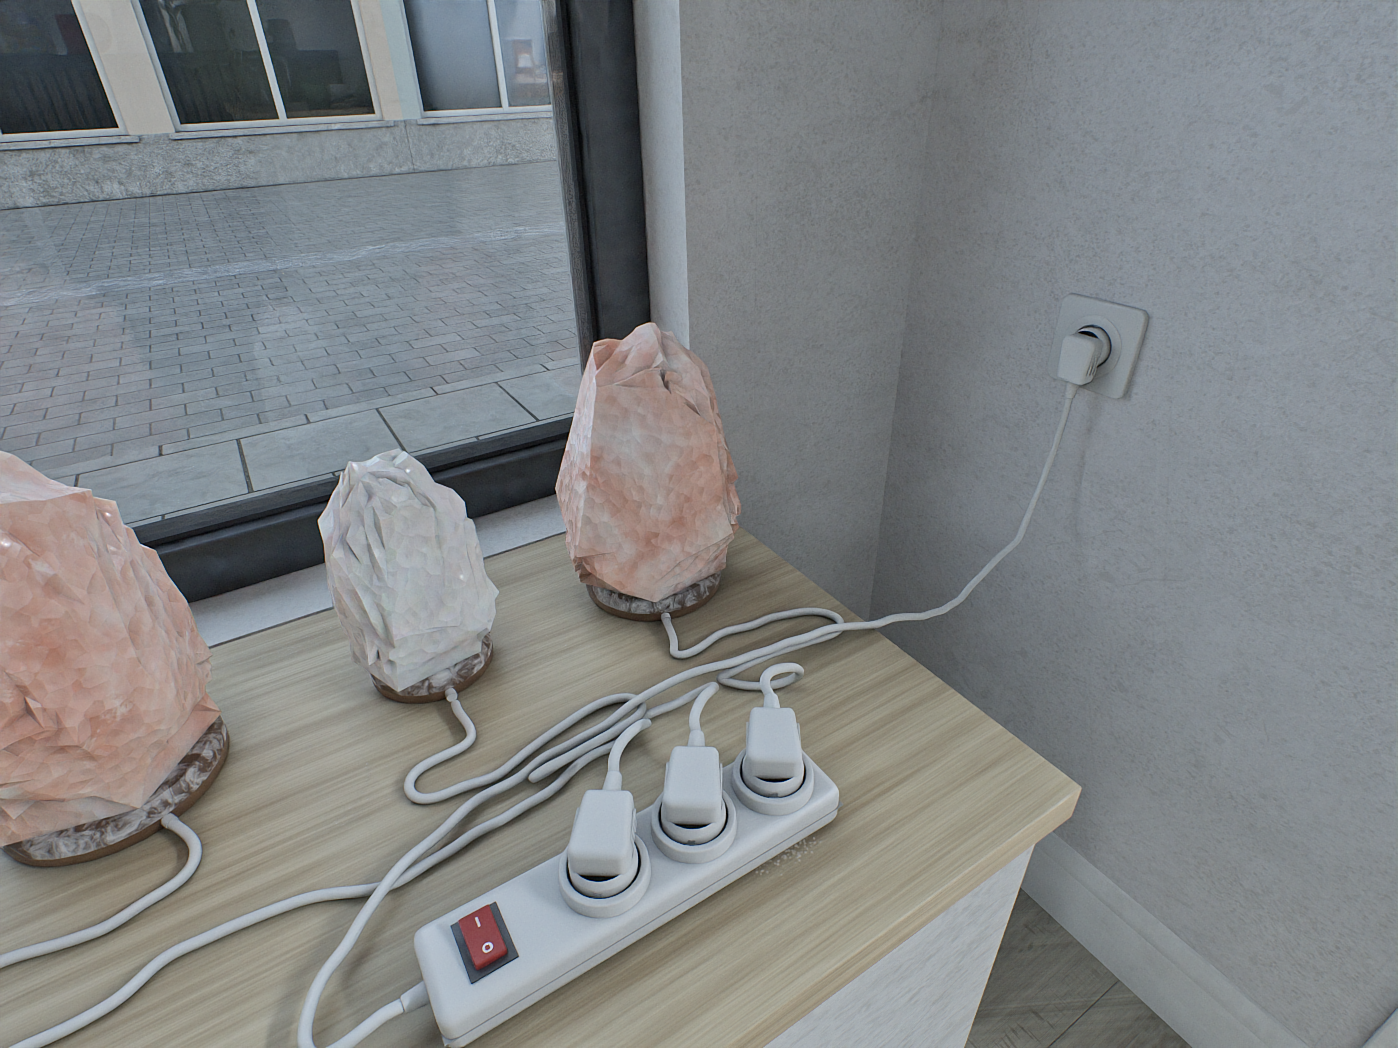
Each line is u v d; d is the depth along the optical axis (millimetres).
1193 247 606
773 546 943
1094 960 925
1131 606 751
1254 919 738
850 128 733
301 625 639
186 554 648
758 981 386
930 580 990
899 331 895
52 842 439
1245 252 577
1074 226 684
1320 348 555
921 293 859
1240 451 622
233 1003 381
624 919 385
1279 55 523
